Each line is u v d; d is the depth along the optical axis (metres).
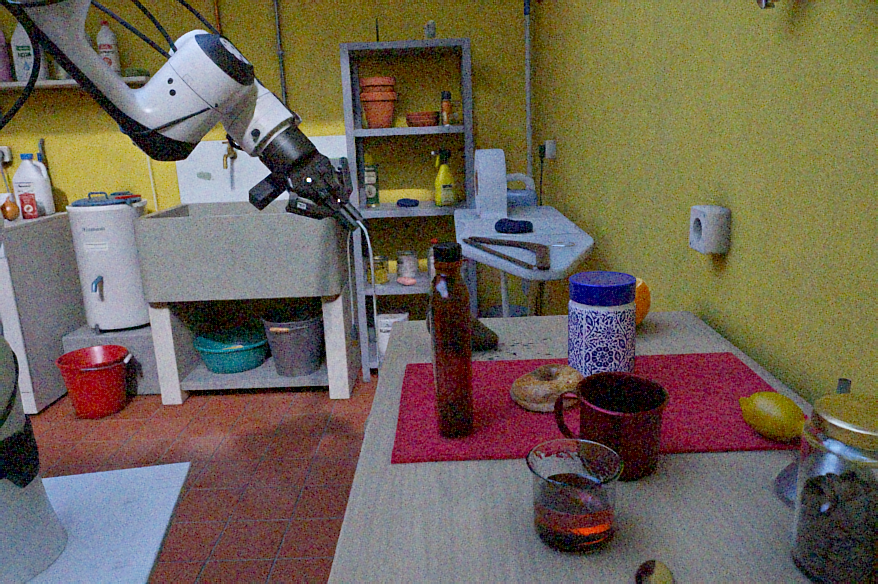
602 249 1.953
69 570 0.668
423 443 0.746
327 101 3.270
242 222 2.814
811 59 0.815
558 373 0.848
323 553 1.966
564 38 2.427
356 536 0.590
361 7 3.164
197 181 3.359
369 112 3.050
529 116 3.033
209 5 3.170
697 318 1.167
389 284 3.218
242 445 2.659
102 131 3.317
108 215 3.045
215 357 3.111
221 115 0.905
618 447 0.645
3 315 2.898
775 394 0.716
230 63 0.866
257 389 3.226
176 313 3.059
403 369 0.984
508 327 1.161
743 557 0.541
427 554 0.562
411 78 3.239
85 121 3.306
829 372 0.801
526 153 3.319
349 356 3.110
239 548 2.006
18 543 0.652
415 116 3.004
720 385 0.868
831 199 0.783
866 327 0.726
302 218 2.807
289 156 0.969
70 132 3.320
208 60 0.852
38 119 3.306
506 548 0.565
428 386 0.906
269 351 3.453
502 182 2.279
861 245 0.730
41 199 3.181
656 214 1.438
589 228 2.120
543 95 2.980
